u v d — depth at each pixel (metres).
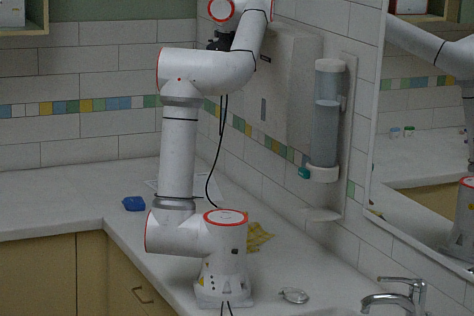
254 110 2.816
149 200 3.046
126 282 2.789
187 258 2.604
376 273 2.490
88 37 3.250
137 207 2.933
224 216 2.313
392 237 2.404
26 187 3.112
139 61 3.366
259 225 2.818
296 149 2.830
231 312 2.263
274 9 2.865
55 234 2.823
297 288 2.412
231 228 2.261
